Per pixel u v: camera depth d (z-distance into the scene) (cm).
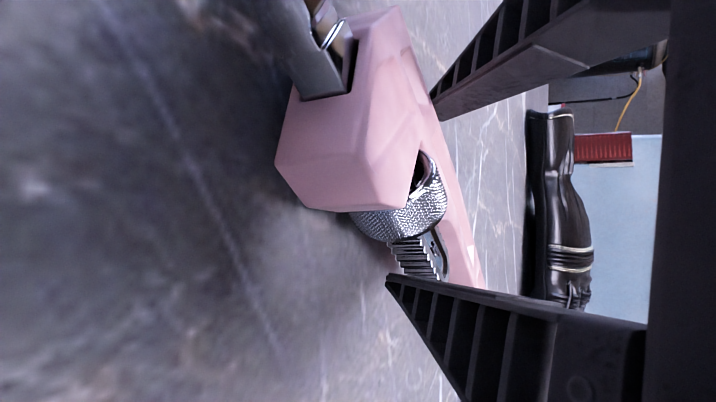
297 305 11.1
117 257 6.8
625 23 8.5
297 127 9.0
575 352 6.4
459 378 9.3
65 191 6.1
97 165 6.5
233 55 9.0
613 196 79.3
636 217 78.1
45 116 5.9
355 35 9.7
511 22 11.2
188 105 8.0
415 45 18.2
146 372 7.3
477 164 27.9
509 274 39.1
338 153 8.3
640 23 8.4
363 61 9.2
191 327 8.1
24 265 5.7
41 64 5.8
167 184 7.7
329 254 12.4
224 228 8.9
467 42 25.5
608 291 77.9
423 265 13.9
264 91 9.9
